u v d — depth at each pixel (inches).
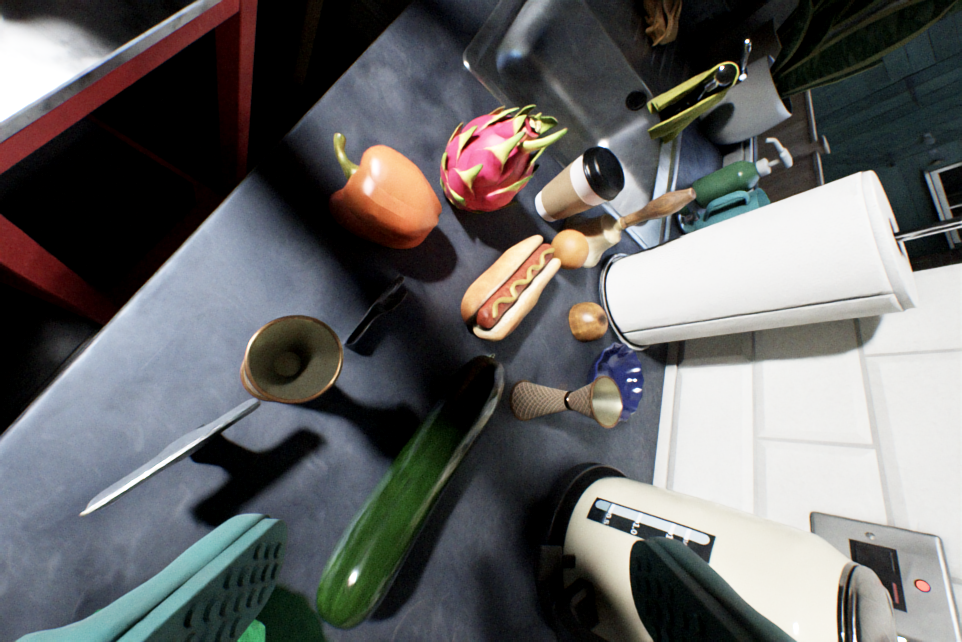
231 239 10.66
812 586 9.03
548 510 14.73
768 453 16.81
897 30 23.87
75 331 32.81
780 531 10.56
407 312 13.48
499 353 15.62
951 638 10.81
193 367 9.55
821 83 30.28
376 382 12.28
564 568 12.84
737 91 33.01
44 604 7.41
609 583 11.98
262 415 10.22
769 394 18.06
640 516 12.63
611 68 30.53
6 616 7.12
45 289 16.63
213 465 9.38
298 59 45.67
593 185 15.73
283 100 48.18
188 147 40.81
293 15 51.50
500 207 14.87
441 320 14.27
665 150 30.58
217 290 10.20
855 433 14.94
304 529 10.25
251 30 17.88
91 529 7.97
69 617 7.56
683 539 11.24
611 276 20.60
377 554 9.18
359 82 14.30
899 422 14.13
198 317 9.83
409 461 10.85
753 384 19.01
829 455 15.17
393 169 11.03
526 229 18.24
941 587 11.39
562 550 13.77
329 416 11.22
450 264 15.07
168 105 40.51
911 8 22.97
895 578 12.17
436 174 15.61
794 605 8.84
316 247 12.03
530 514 14.85
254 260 10.89
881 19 24.61
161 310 9.41
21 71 10.50
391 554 9.36
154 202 28.05
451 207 15.72
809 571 9.29
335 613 8.49
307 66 46.63
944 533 12.01
